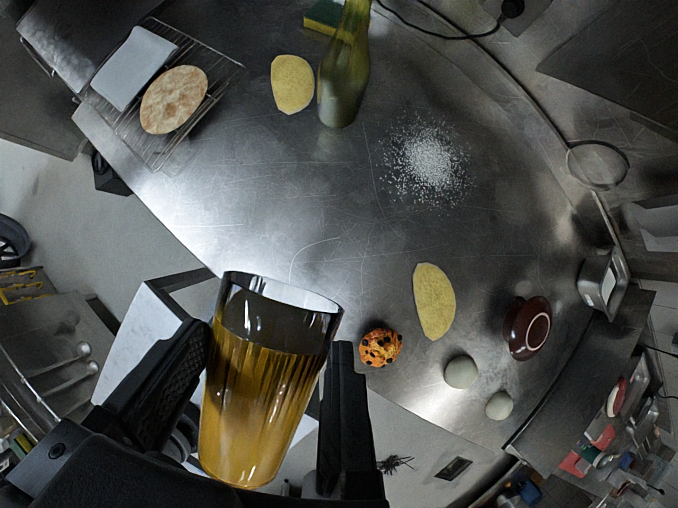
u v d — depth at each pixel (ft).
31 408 1.383
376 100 1.343
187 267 4.145
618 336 1.252
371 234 1.374
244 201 1.317
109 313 4.022
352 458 0.183
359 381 0.291
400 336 1.265
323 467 0.176
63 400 1.813
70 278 3.885
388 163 1.364
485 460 4.942
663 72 0.179
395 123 1.357
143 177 1.255
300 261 1.353
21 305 2.077
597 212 1.287
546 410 1.504
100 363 2.830
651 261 1.064
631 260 1.260
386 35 1.324
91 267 3.941
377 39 1.322
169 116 1.123
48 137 2.441
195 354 0.337
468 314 1.443
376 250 1.380
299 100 1.279
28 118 1.918
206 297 4.195
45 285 3.580
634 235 1.109
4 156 3.413
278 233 1.338
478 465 4.933
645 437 1.733
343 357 0.336
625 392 1.252
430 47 1.350
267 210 1.328
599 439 1.607
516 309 1.406
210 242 1.312
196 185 1.290
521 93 1.152
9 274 2.668
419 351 1.428
